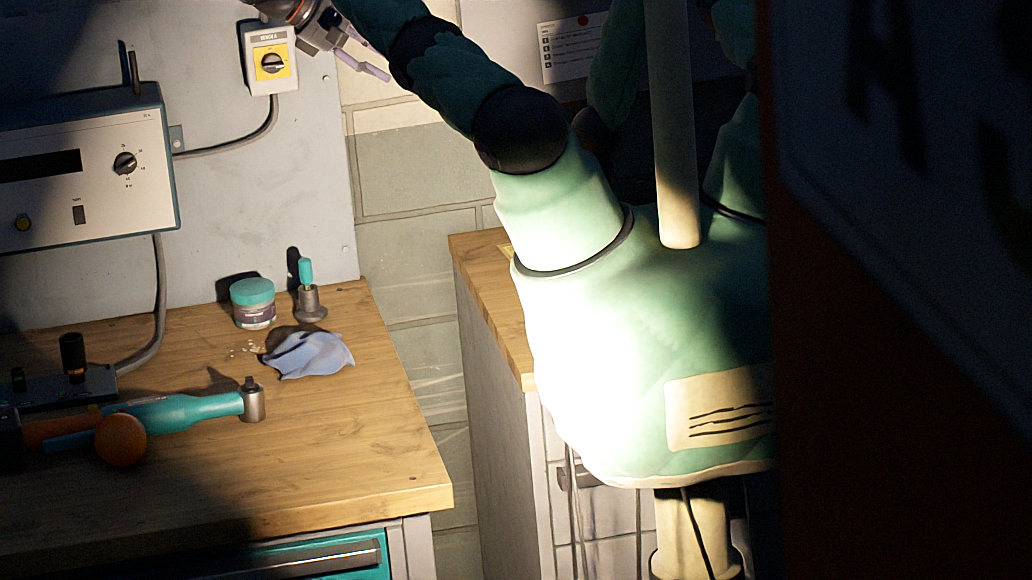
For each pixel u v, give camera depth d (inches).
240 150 154.68
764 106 33.41
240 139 154.46
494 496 155.69
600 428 117.44
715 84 157.44
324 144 155.12
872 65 28.12
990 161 24.90
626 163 158.44
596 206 118.79
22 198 149.54
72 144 148.84
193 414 139.47
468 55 121.24
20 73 151.73
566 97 155.75
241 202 155.72
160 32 151.85
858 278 30.38
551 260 119.33
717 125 158.30
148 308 157.22
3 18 150.58
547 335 120.89
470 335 155.86
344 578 133.40
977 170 25.30
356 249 157.48
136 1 151.11
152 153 149.52
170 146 149.76
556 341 119.41
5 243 150.29
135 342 153.22
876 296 29.78
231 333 152.71
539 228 118.66
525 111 117.70
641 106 157.38
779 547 142.95
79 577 132.26
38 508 133.83
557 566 141.86
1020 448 25.73
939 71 25.99
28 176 149.12
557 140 118.16
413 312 160.04
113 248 155.77
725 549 125.14
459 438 163.08
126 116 148.65
